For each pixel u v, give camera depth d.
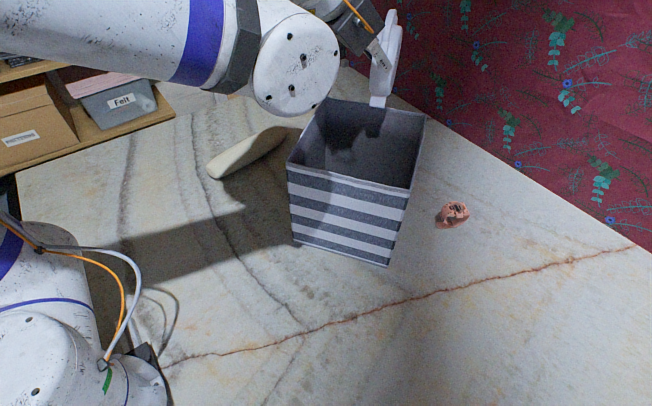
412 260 0.830
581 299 0.764
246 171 1.042
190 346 0.689
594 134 0.834
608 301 0.761
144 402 0.538
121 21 0.216
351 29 0.495
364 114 0.826
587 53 0.774
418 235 0.881
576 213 0.936
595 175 0.874
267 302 0.754
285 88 0.313
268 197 0.969
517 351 0.686
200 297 0.761
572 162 0.906
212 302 0.753
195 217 0.918
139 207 0.941
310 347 0.689
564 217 0.926
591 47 0.763
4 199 1.497
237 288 0.777
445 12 1.016
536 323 0.726
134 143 1.132
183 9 0.236
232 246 0.855
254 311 0.740
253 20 0.270
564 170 0.933
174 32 0.238
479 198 0.972
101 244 0.856
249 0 0.270
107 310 0.739
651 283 0.792
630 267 0.820
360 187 0.640
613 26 0.716
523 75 0.911
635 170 0.797
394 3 1.154
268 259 0.830
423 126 0.751
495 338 0.704
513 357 0.678
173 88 1.847
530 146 0.982
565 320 0.730
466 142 1.146
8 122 1.245
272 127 1.096
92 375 0.424
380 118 0.820
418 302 0.756
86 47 0.219
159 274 0.800
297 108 0.337
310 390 0.636
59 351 0.382
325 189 0.677
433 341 0.699
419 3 1.075
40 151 1.367
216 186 0.998
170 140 1.144
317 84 0.332
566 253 0.847
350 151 0.929
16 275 0.435
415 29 1.131
